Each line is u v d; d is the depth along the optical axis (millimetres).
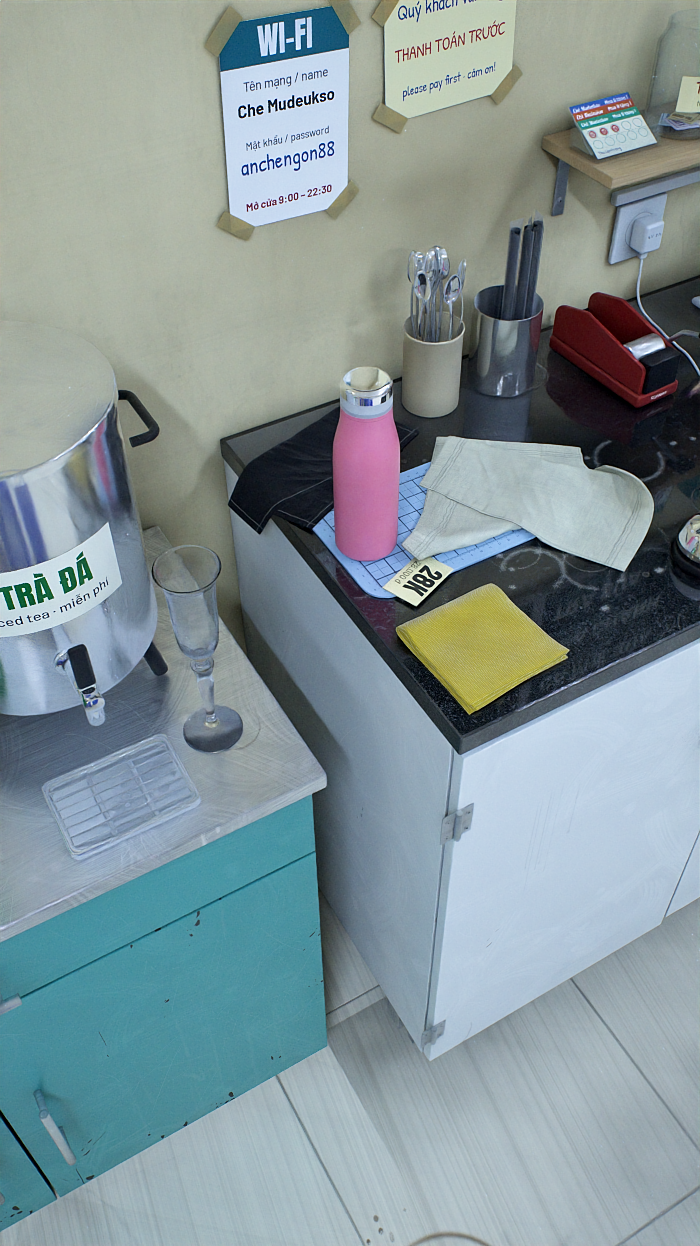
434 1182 1606
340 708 1360
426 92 1210
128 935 1177
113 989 1236
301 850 1249
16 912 1036
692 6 1323
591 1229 1561
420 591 1178
